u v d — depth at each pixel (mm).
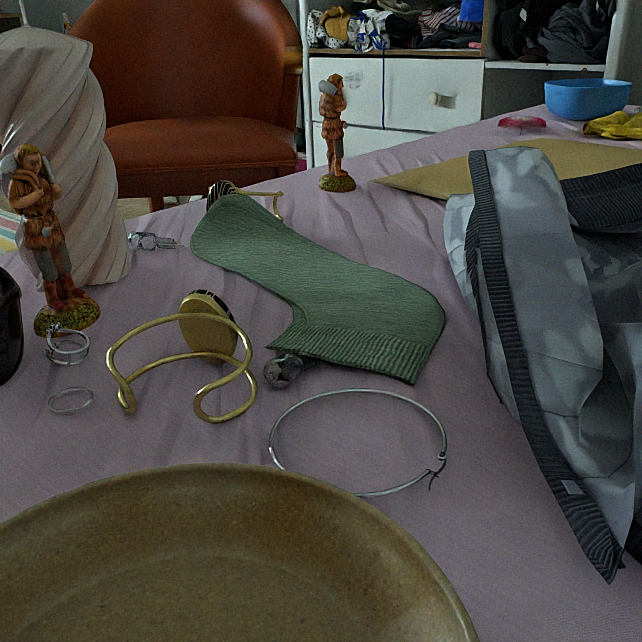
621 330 238
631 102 1838
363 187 600
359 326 332
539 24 1845
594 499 207
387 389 288
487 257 293
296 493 197
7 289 346
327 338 323
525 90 2195
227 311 299
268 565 193
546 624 178
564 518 215
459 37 2147
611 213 383
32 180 323
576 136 785
